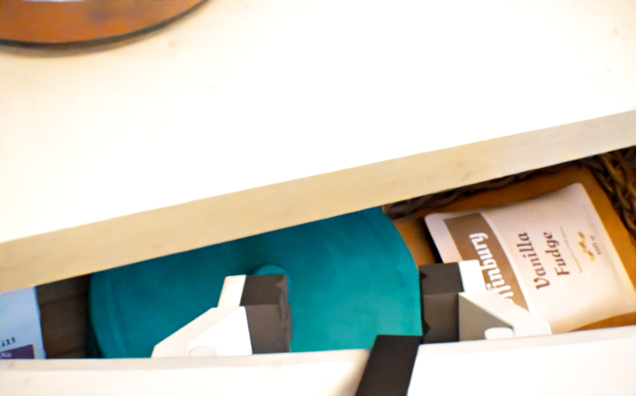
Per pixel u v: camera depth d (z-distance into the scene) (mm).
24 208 118
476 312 179
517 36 167
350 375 146
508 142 157
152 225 131
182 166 129
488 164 163
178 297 462
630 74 172
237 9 149
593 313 621
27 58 131
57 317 539
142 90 134
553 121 159
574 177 720
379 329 486
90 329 456
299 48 148
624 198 708
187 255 477
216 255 482
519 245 621
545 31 170
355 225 519
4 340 422
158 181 126
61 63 133
